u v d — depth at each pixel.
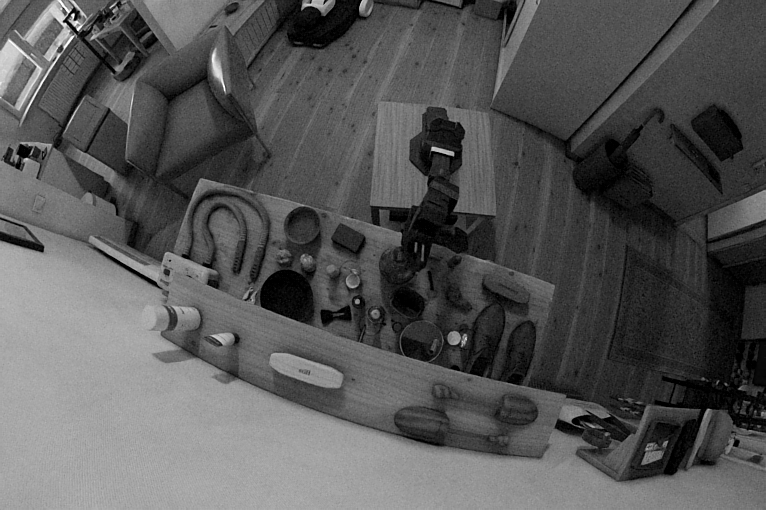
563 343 1.765
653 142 1.261
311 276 1.080
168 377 0.475
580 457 0.638
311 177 1.897
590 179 1.716
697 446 0.396
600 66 1.112
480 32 2.068
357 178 1.893
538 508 0.362
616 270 1.818
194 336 0.671
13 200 0.599
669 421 0.452
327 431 0.557
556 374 1.742
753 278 1.460
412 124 1.258
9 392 0.105
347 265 1.084
